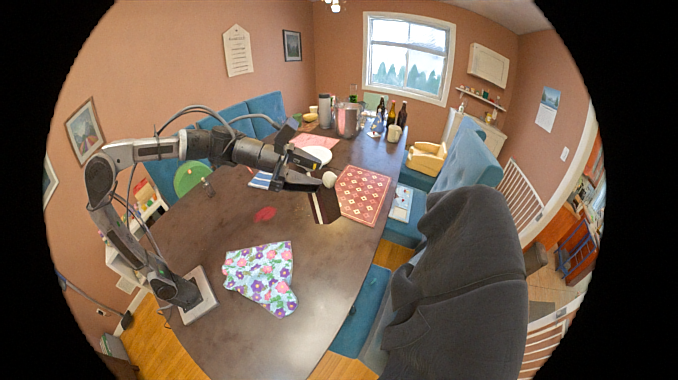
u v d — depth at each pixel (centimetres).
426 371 9.7
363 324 46.1
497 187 122.9
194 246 42.5
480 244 17.8
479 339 7.0
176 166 73.5
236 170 75.7
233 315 28.3
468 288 15.8
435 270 26.6
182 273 34.3
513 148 93.2
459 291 17.4
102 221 7.3
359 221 50.5
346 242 45.6
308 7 128.8
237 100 127.8
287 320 29.1
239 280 35.3
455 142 97.0
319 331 27.3
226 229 48.9
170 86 65.1
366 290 56.4
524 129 69.4
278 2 93.3
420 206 89.4
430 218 35.1
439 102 156.1
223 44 83.1
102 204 6.9
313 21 152.4
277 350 23.0
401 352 17.9
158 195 70.3
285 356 22.0
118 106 32.3
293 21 127.8
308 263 41.0
